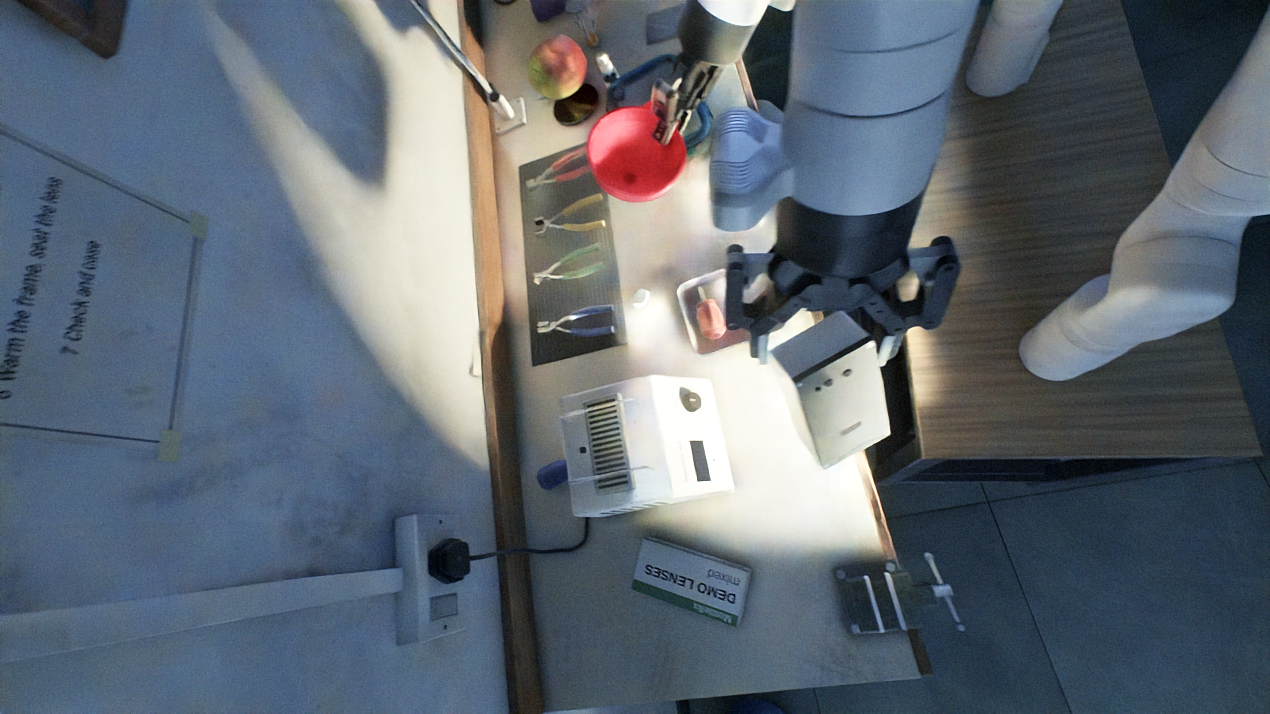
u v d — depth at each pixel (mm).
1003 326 868
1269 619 1195
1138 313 580
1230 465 1285
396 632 575
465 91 1086
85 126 410
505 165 1089
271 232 548
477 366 880
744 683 704
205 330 457
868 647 672
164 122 470
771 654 704
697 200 925
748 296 845
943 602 1383
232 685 410
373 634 546
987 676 1316
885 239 275
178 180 468
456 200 952
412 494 654
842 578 687
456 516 675
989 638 1334
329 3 739
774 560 733
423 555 599
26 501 328
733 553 752
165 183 457
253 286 512
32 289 355
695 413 765
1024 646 1310
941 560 1408
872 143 233
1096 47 943
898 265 316
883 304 334
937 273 315
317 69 680
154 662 368
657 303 895
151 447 396
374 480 600
